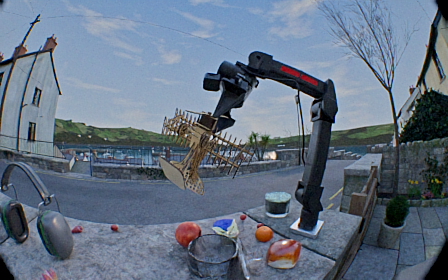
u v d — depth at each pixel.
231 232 0.305
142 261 0.201
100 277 0.108
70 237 0.135
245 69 0.371
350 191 1.013
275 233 0.347
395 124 1.239
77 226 0.208
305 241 0.272
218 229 0.342
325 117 0.343
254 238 0.332
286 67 0.363
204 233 0.362
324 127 0.334
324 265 0.161
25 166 0.095
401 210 0.440
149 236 0.308
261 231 0.319
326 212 0.398
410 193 0.766
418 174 0.729
